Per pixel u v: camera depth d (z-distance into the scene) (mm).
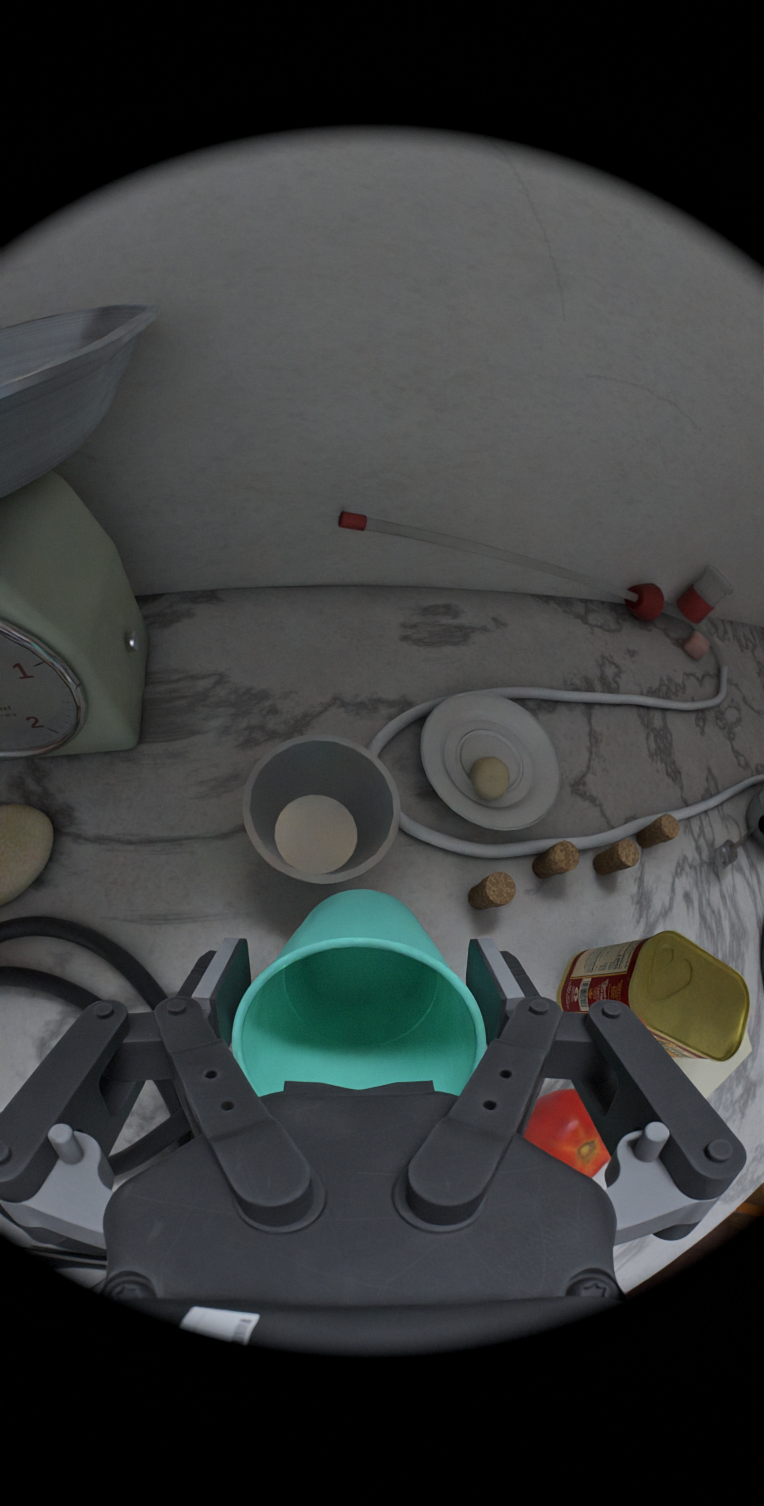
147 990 200
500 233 149
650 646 458
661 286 167
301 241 148
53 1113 51
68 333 139
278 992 157
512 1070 69
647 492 345
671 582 471
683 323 190
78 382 92
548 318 202
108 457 241
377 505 333
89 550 213
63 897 224
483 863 288
